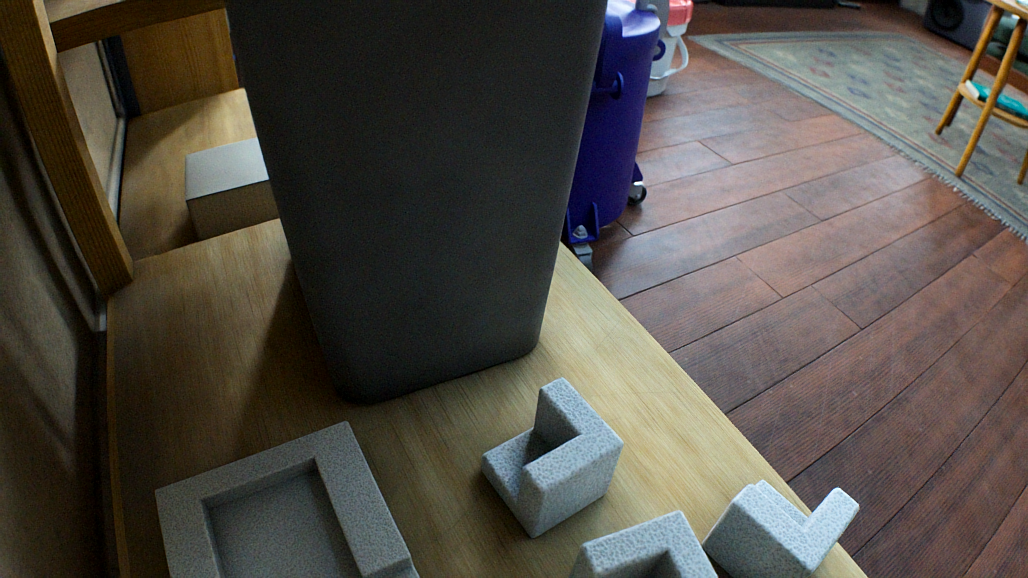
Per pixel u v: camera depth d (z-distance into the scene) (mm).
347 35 282
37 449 393
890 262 1029
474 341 503
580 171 870
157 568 376
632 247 1023
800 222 1114
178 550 351
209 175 812
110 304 588
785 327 882
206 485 392
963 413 744
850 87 1795
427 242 404
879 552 589
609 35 689
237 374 524
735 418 748
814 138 1435
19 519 322
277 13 258
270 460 413
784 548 335
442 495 444
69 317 569
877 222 1137
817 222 1119
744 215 1120
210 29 1201
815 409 758
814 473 679
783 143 1391
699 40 2018
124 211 885
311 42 276
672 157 1286
